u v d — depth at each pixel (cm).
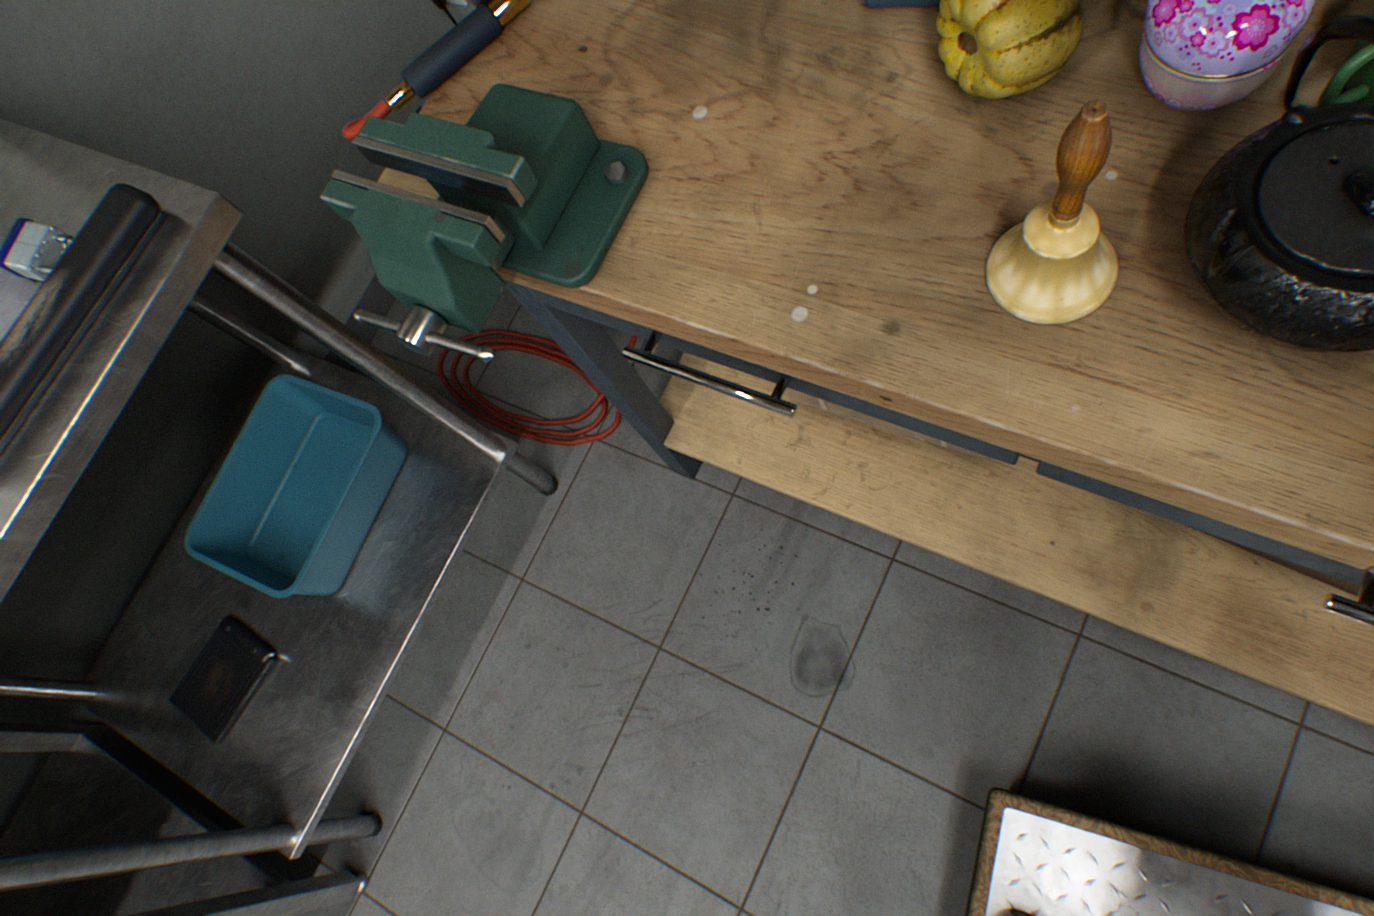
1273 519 50.0
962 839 126.5
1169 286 55.3
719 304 63.8
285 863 153.5
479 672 154.9
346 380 155.4
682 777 139.8
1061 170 46.8
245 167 145.9
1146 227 57.0
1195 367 53.4
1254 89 56.3
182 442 154.3
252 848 122.1
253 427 143.5
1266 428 51.2
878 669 136.9
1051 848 108.2
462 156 58.2
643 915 134.9
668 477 156.9
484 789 148.0
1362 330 45.5
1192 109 58.1
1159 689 125.7
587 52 75.2
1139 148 58.8
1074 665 129.7
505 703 151.8
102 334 77.6
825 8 69.7
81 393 75.9
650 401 127.3
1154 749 123.6
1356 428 49.9
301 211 158.7
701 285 64.7
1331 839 115.0
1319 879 114.1
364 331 183.1
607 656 149.5
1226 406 52.2
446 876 145.1
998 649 133.2
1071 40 56.9
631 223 68.2
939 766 130.3
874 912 126.6
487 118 65.8
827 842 131.1
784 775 135.7
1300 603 107.1
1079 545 116.0
